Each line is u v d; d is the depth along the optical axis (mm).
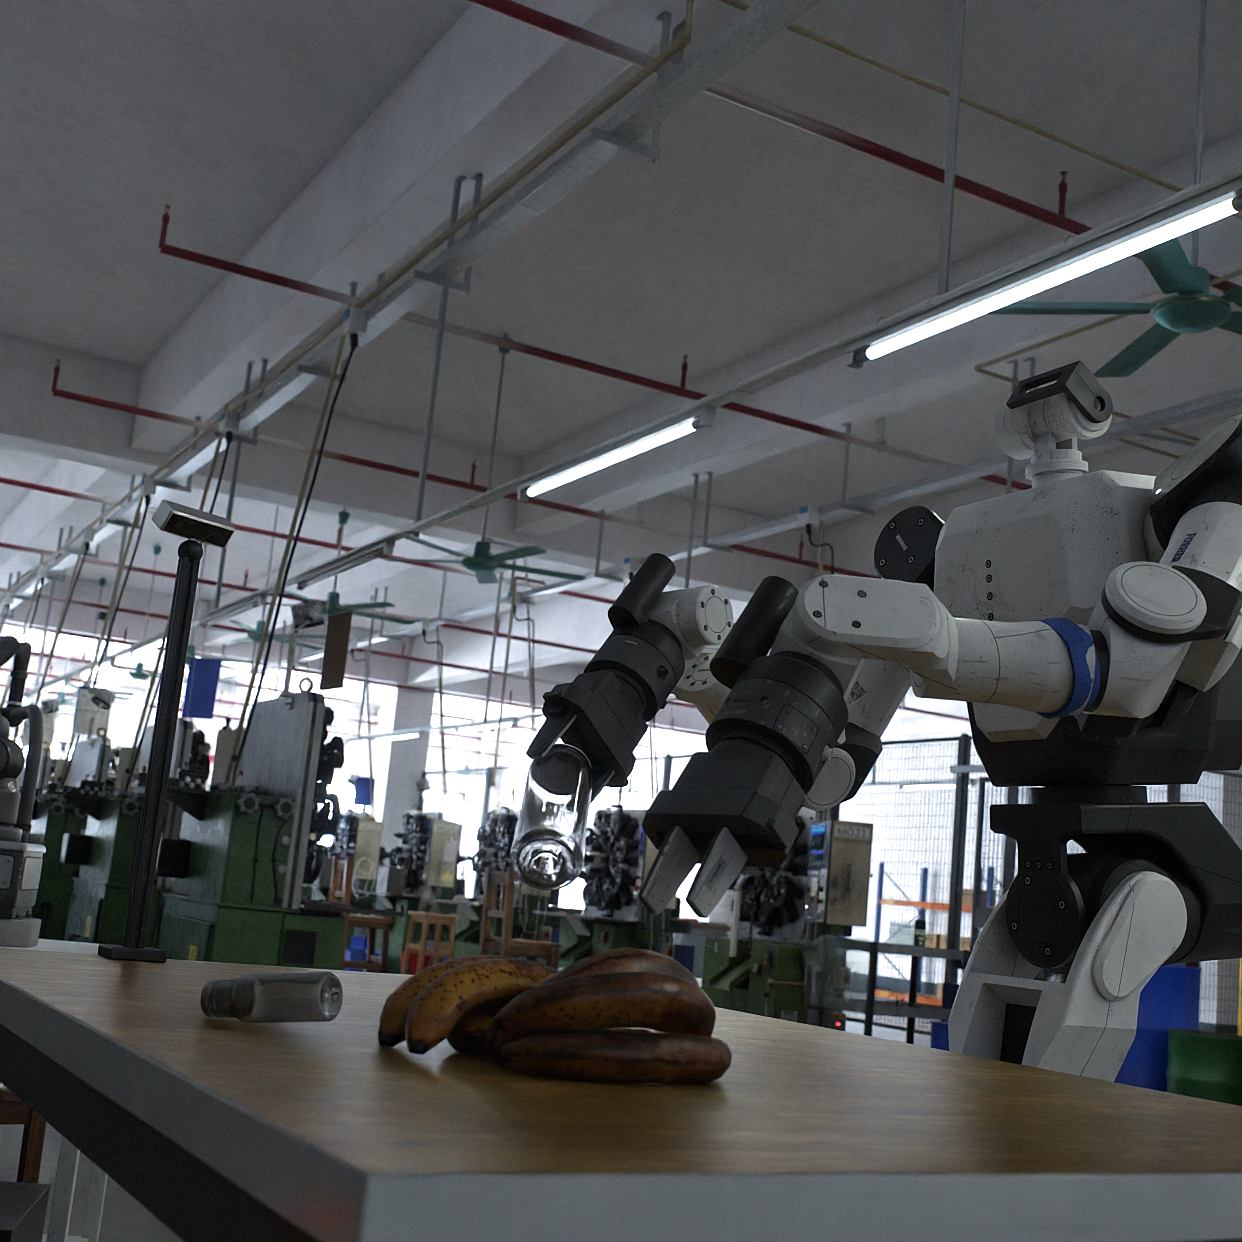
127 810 7913
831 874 9308
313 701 6327
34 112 7953
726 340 10191
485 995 1051
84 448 11646
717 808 1099
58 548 15038
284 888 6189
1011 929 1596
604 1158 681
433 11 6684
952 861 13012
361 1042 1065
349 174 7809
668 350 10476
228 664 29030
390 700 23623
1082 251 3239
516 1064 1021
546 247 9003
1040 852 1564
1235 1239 827
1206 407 7280
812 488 13474
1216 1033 7229
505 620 20759
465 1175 615
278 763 6533
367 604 12200
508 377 11338
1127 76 6669
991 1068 1352
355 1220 595
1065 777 1553
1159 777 1550
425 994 1030
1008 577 1568
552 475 5334
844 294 9263
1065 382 1572
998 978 1562
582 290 9587
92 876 8236
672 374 10939
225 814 6205
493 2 5098
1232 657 1273
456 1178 612
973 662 1209
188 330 10637
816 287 9201
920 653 1181
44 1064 1150
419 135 6931
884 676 1805
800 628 1186
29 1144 3147
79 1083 1048
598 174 8037
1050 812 1555
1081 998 1474
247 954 6091
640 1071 963
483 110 6264
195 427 10381
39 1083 1153
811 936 9796
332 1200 618
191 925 6304
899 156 5877
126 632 21386
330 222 7968
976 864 12641
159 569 20174
